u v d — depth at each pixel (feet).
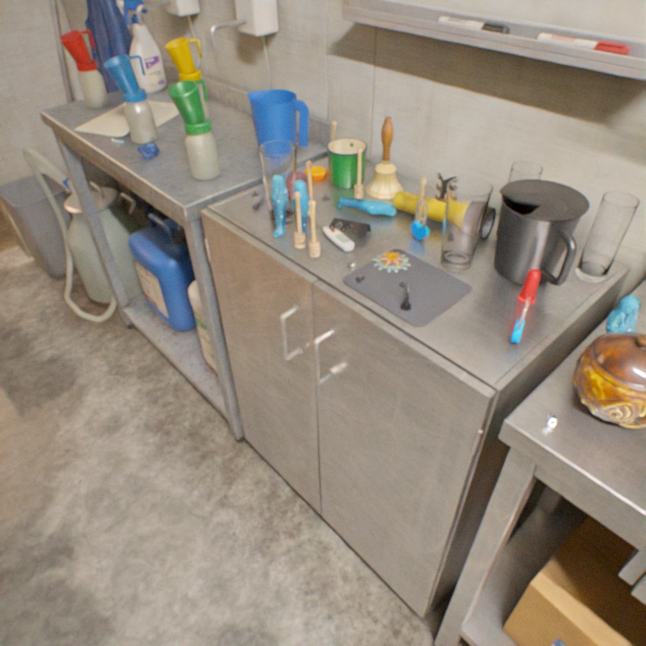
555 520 4.107
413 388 2.624
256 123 3.968
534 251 2.638
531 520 4.111
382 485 3.417
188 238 3.888
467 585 3.138
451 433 2.560
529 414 2.143
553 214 2.581
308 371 3.454
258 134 4.029
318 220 3.385
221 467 5.368
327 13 3.711
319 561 4.612
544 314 2.623
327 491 4.239
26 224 7.279
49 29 7.127
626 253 2.905
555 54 2.484
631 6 2.321
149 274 6.003
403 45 3.359
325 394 3.418
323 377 3.177
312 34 3.910
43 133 7.705
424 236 3.115
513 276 2.801
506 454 3.060
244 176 3.906
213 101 5.234
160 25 5.469
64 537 4.830
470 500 2.986
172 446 5.580
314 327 3.101
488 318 2.608
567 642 2.969
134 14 5.066
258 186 3.775
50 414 5.951
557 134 2.884
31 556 4.700
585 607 2.899
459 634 3.659
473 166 3.390
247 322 3.845
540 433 2.070
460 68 3.135
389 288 2.800
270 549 4.703
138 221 9.007
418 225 3.136
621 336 1.999
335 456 3.778
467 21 2.802
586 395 2.044
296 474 4.633
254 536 4.799
